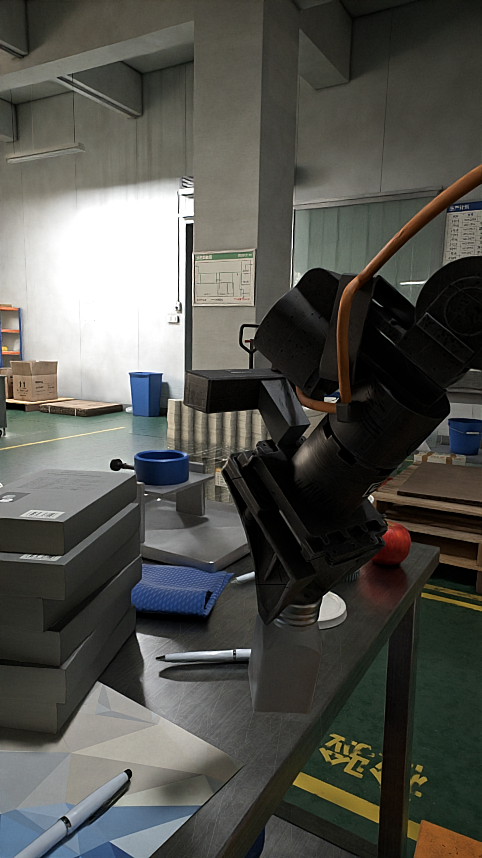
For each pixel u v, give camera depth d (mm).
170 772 450
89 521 531
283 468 410
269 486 402
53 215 8962
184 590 714
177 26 5429
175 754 469
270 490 401
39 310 9369
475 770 1588
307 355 356
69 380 9232
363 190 6574
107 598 564
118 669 584
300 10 5391
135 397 8147
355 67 6464
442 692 1923
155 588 718
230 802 424
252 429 3283
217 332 5181
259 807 428
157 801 423
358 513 414
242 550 875
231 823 407
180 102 7611
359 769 1574
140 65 7613
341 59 6278
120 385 8717
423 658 2120
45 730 490
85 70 7025
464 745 1681
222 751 473
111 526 561
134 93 7760
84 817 401
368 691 1915
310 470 383
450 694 1914
